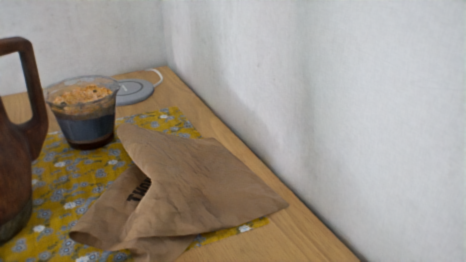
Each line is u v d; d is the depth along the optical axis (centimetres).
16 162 40.6
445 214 30.1
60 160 55.2
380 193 35.9
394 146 33.2
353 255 39.5
